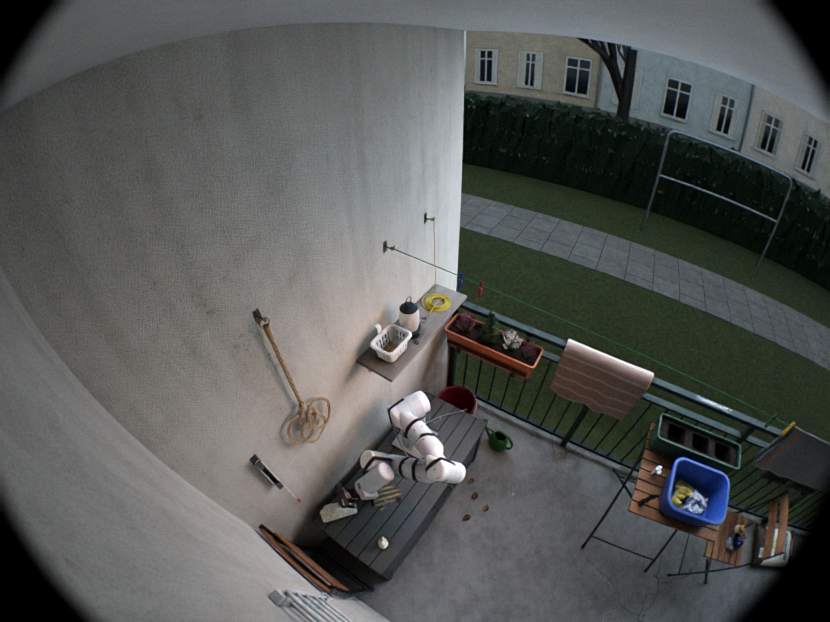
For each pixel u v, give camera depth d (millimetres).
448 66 1272
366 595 1600
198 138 624
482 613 1481
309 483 1505
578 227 5003
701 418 1508
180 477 833
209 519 722
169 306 703
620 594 1412
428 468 1341
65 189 417
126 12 199
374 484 1452
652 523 1747
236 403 978
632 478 2052
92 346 550
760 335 2959
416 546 1858
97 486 297
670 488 1222
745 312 3300
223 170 708
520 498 2070
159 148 559
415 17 795
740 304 3427
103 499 286
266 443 1156
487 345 2025
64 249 450
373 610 1492
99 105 413
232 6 349
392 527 1528
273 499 1294
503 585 1612
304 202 956
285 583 745
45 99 311
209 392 876
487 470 2259
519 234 4839
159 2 217
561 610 1421
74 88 353
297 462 1364
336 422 1529
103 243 523
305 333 1156
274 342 994
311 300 1127
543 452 2329
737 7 160
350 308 1328
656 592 1344
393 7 598
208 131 637
